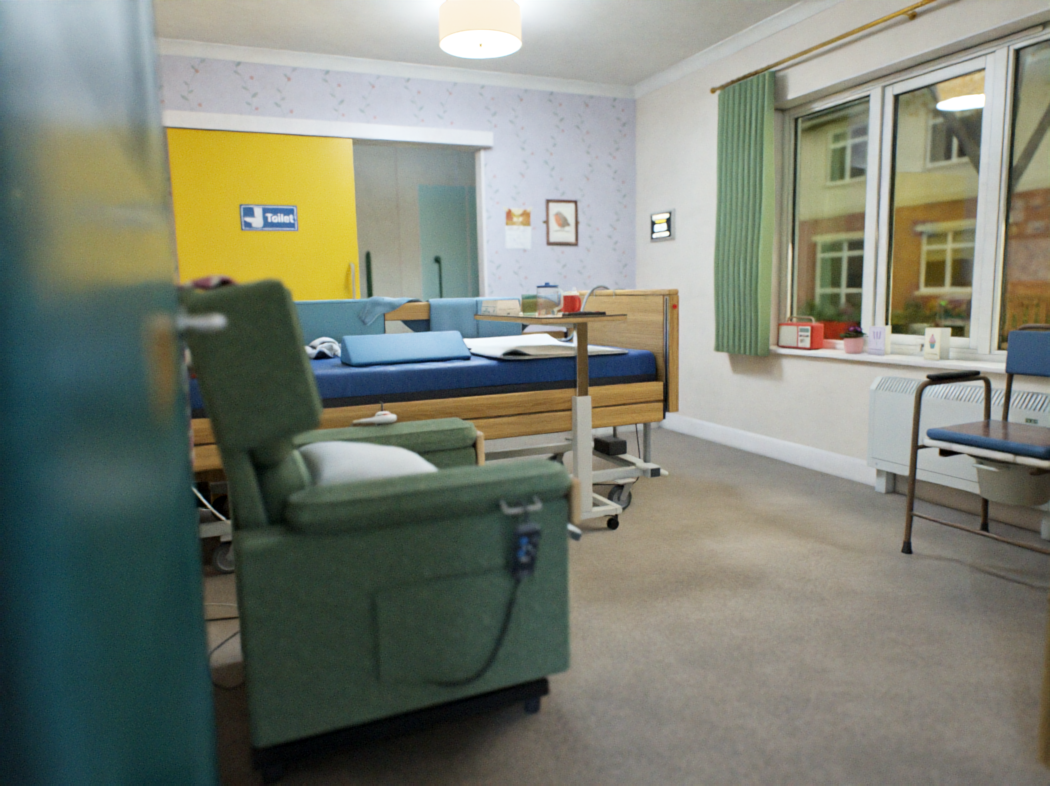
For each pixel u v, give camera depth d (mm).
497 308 3369
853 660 2017
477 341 3757
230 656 2125
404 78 4834
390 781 1560
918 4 3233
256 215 4506
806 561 2751
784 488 3754
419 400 2899
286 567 1449
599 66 4932
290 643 1469
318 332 3595
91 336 297
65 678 225
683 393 5247
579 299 3218
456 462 2256
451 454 2248
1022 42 3089
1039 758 1460
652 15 4039
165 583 543
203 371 1433
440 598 1579
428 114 4923
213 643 2208
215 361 1424
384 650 1542
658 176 5331
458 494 1566
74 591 226
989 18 3053
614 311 3672
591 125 5410
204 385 1474
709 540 3006
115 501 326
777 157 4375
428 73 4872
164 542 563
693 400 5143
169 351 827
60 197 255
